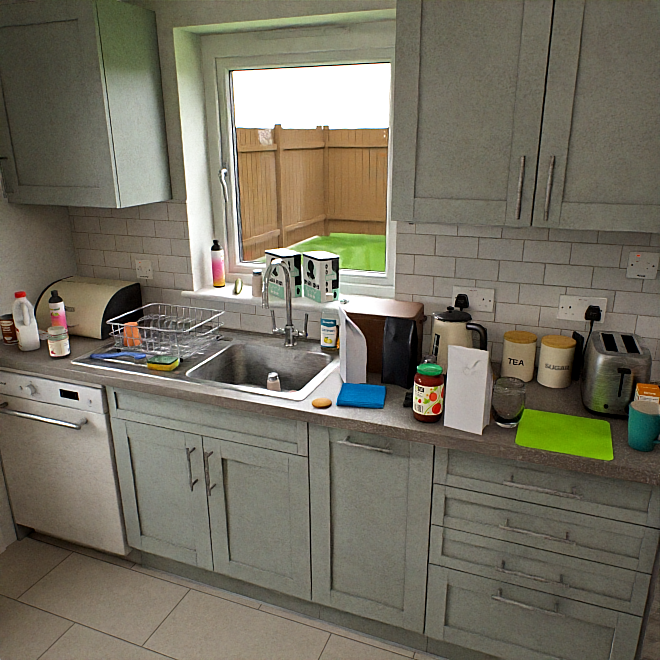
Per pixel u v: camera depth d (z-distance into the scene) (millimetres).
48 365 2146
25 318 2251
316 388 1932
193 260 2522
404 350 1883
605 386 1690
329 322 2211
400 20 1611
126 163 2178
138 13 2149
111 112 2080
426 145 1693
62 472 2336
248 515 2058
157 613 2208
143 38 2187
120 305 2472
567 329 2014
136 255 2610
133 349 2311
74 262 2751
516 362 1942
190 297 2538
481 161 1651
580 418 1711
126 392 2088
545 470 1589
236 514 2078
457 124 1645
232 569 2159
